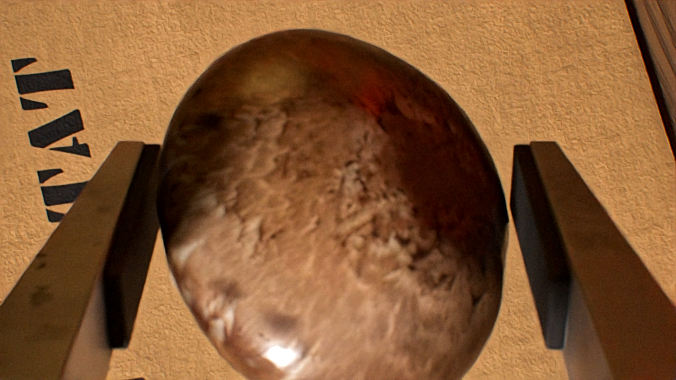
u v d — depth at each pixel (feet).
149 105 0.959
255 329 0.433
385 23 0.964
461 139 0.484
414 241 0.444
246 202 0.440
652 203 0.938
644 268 0.412
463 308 0.456
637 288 0.400
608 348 0.368
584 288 0.400
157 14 0.970
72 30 0.970
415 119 0.470
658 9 0.973
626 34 0.958
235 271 0.434
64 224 0.441
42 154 0.956
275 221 0.435
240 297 0.433
